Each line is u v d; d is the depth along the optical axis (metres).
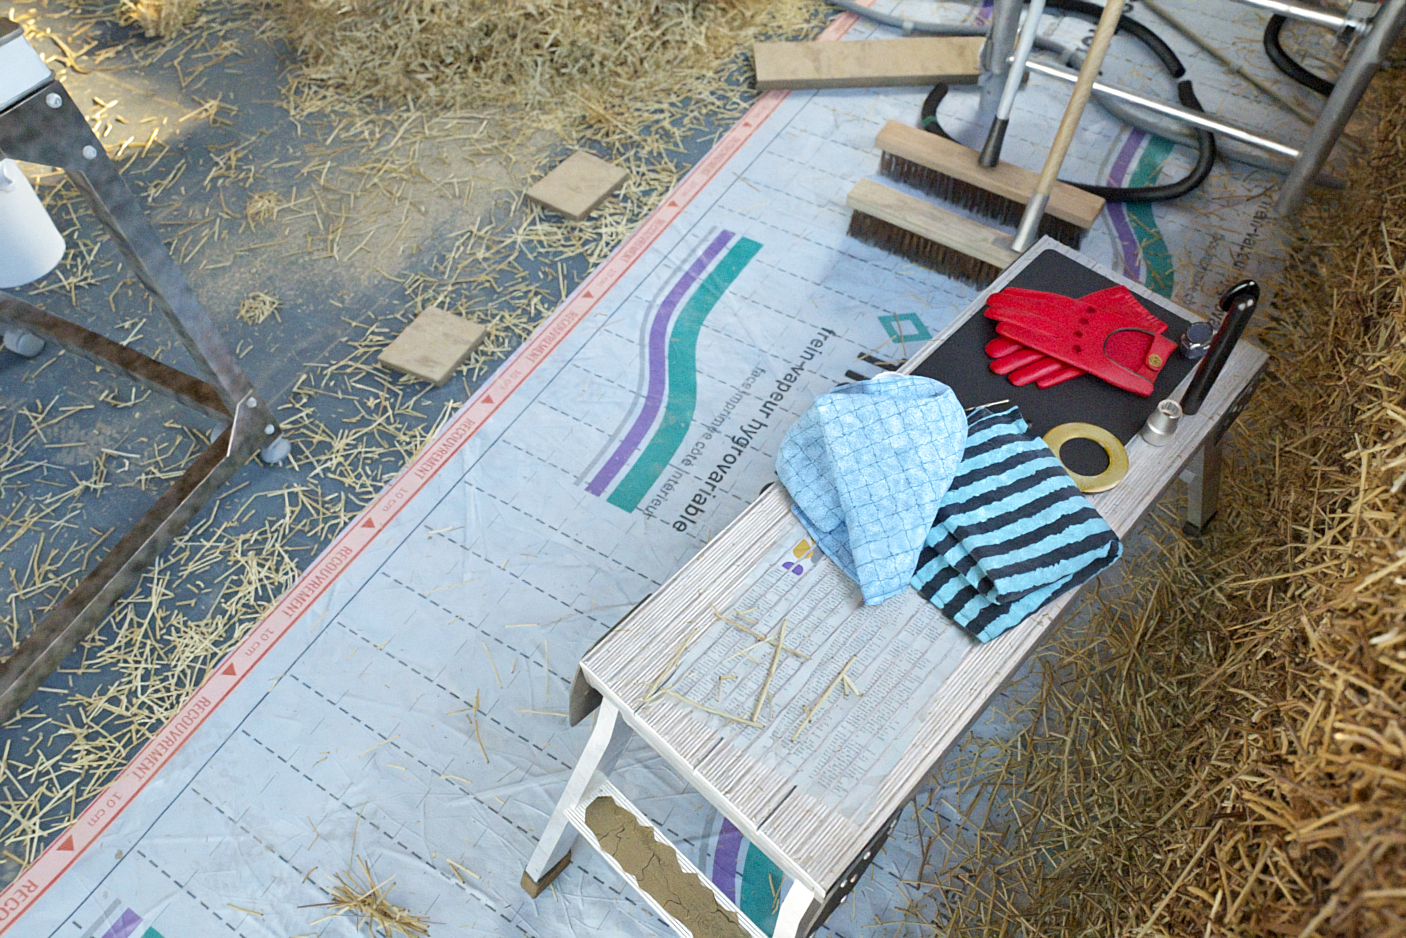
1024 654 0.918
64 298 1.945
